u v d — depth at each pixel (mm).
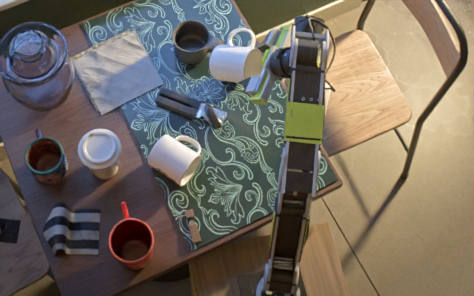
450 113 2634
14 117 1811
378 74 2207
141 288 2295
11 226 1938
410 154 2309
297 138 1384
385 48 2782
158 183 1720
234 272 1681
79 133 1790
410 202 2453
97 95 1842
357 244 2376
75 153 1762
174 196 1703
